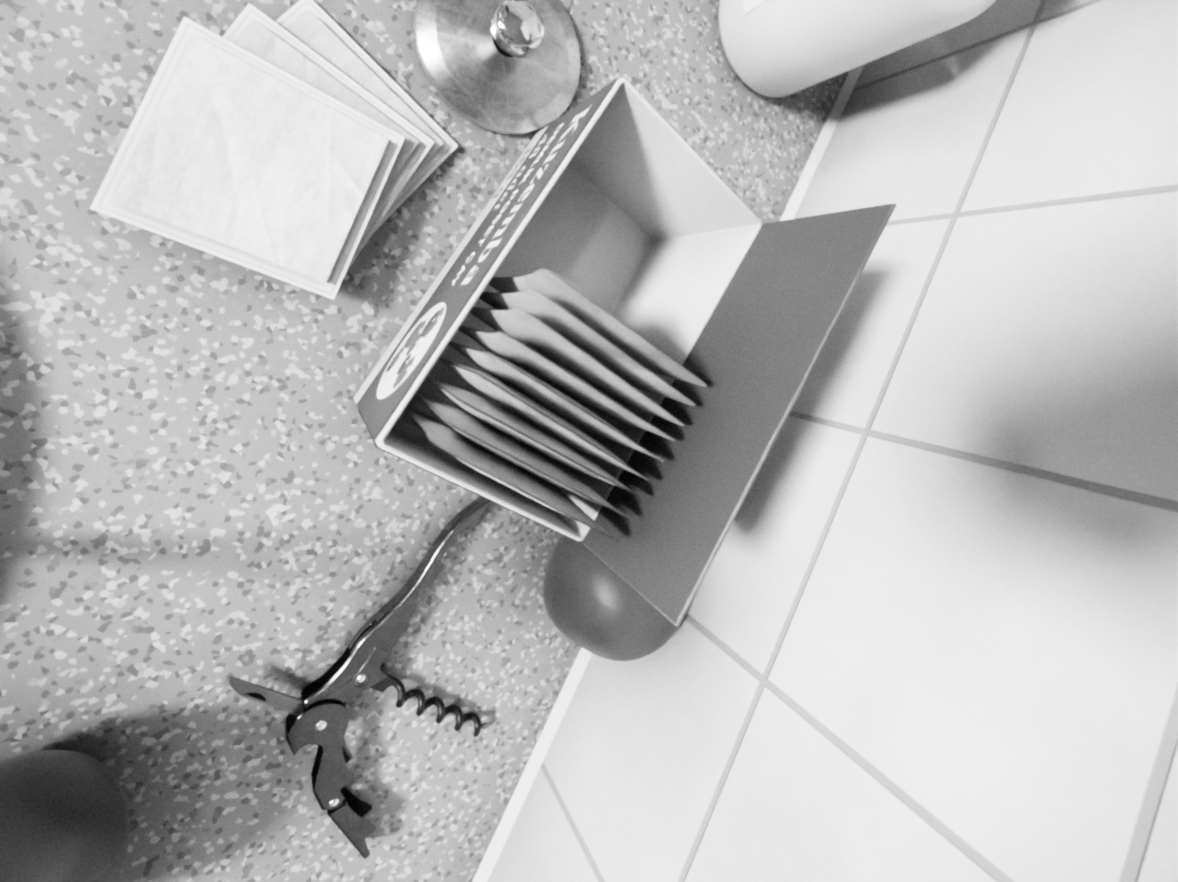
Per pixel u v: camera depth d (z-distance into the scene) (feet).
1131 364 0.527
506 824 0.871
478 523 0.780
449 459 0.631
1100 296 0.574
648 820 0.694
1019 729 0.469
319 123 0.605
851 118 1.035
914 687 0.541
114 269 0.579
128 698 0.623
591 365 0.520
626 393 0.551
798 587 0.683
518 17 0.673
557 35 0.764
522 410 0.508
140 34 0.571
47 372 0.562
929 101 0.897
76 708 0.601
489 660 0.836
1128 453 0.498
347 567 0.723
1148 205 0.579
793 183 1.044
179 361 0.614
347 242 0.639
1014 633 0.501
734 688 0.687
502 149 0.767
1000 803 0.457
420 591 0.774
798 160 1.044
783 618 0.680
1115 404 0.522
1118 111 0.649
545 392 0.502
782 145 1.020
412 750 0.792
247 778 0.691
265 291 0.647
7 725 0.575
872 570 0.624
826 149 1.050
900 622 0.577
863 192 0.918
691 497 0.525
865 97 1.031
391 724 0.773
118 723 0.621
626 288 0.879
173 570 0.631
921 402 0.671
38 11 0.533
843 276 0.537
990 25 0.871
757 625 0.702
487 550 0.817
